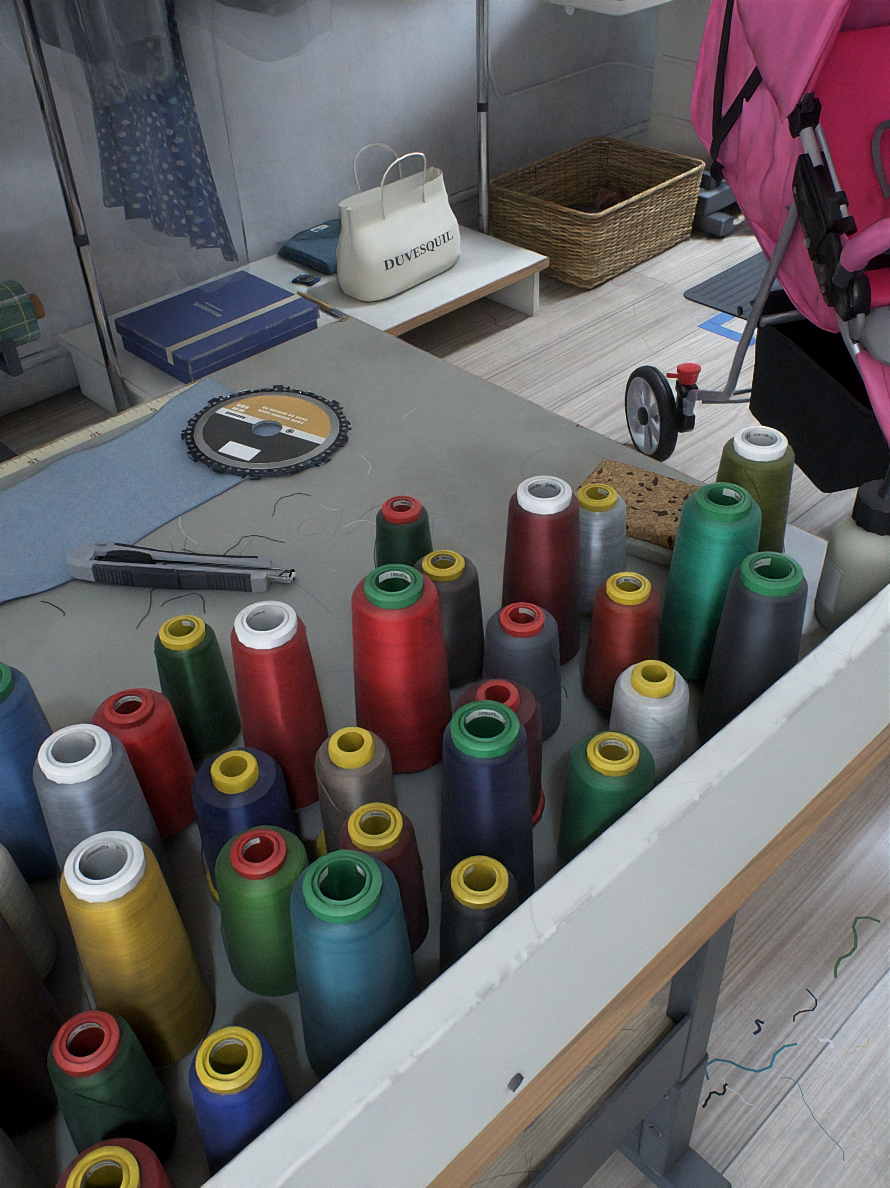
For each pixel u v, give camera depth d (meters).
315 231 2.556
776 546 0.621
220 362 2.091
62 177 1.859
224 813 0.468
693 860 0.466
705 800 0.443
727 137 1.677
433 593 0.516
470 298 2.367
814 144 1.458
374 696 0.533
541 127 3.011
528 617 0.553
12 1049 0.406
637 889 0.435
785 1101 1.161
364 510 0.750
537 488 0.575
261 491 0.771
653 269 2.742
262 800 0.472
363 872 0.392
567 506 0.564
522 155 3.008
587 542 0.622
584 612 0.653
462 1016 0.371
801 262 1.568
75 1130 0.393
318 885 0.388
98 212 2.243
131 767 0.455
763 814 0.506
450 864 0.480
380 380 0.887
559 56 2.940
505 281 2.421
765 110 1.561
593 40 3.001
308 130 2.501
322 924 0.381
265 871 0.433
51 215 2.179
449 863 0.480
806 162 1.463
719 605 0.573
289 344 0.939
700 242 2.858
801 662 0.495
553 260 2.680
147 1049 0.439
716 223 2.841
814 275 1.572
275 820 0.481
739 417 2.199
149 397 2.071
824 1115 1.149
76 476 0.788
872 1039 1.209
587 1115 0.855
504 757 0.436
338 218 2.669
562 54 2.944
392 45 2.557
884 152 1.618
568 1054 0.467
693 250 2.821
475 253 2.517
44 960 0.476
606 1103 0.836
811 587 0.674
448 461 0.793
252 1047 0.378
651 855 0.428
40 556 0.720
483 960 0.386
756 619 0.511
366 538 0.726
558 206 2.577
